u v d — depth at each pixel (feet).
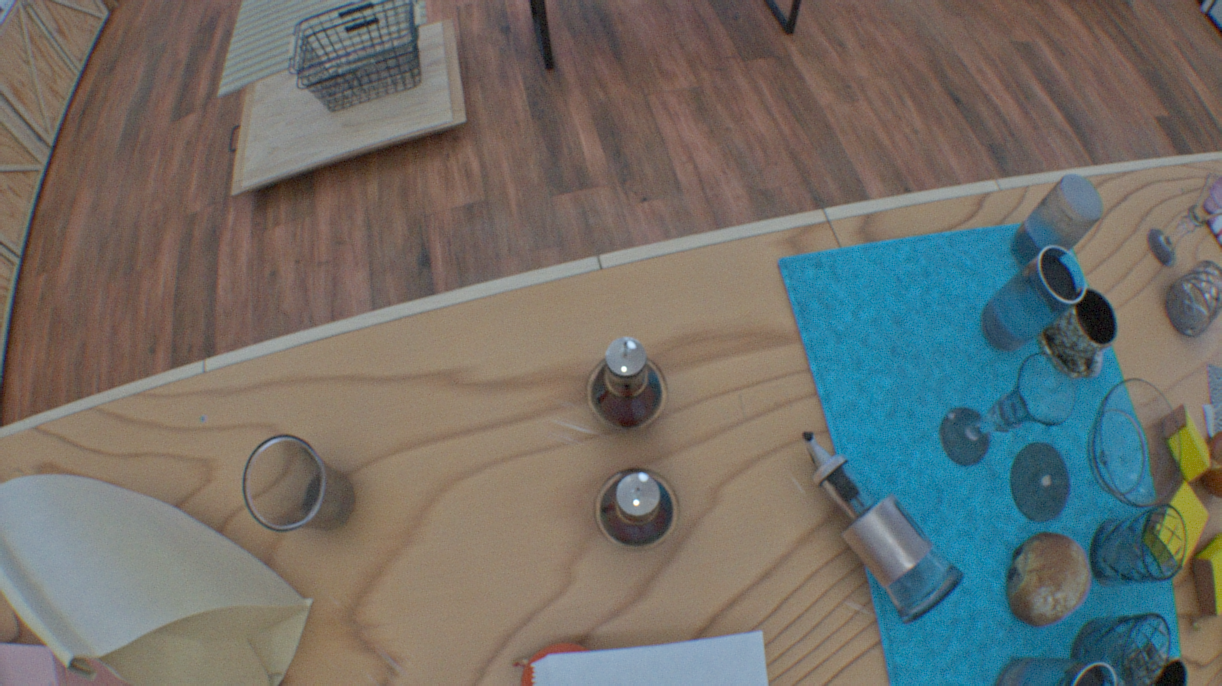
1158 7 8.268
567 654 1.533
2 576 0.828
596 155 6.350
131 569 1.178
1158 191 2.384
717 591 1.816
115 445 1.979
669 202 6.127
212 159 6.582
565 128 6.492
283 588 1.752
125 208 6.401
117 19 8.274
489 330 2.134
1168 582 1.687
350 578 1.830
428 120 6.148
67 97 7.174
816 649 1.737
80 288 5.987
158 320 5.782
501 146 6.422
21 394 5.461
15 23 5.379
